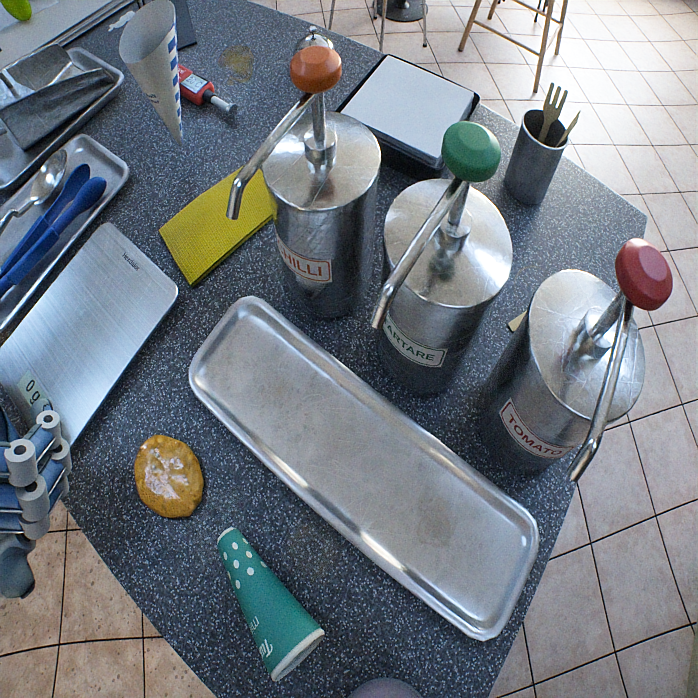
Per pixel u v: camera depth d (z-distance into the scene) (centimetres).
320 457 45.3
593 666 106.9
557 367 31.0
